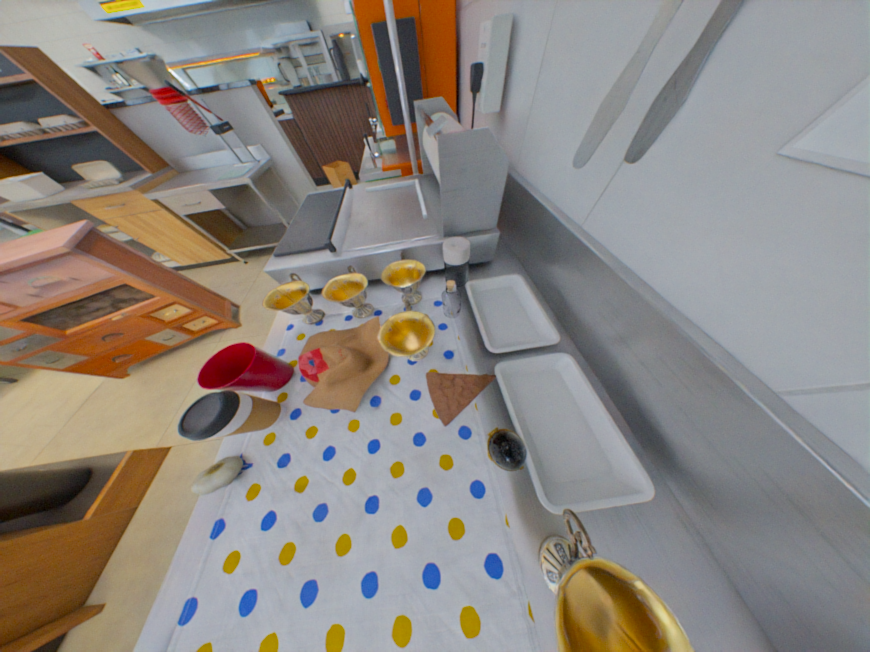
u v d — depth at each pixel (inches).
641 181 8.30
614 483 8.96
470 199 13.76
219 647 7.57
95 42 135.40
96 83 149.57
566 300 13.30
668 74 6.88
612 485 8.90
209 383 10.80
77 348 46.53
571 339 13.58
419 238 16.13
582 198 11.34
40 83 46.46
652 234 8.27
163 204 64.58
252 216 87.31
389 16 18.29
